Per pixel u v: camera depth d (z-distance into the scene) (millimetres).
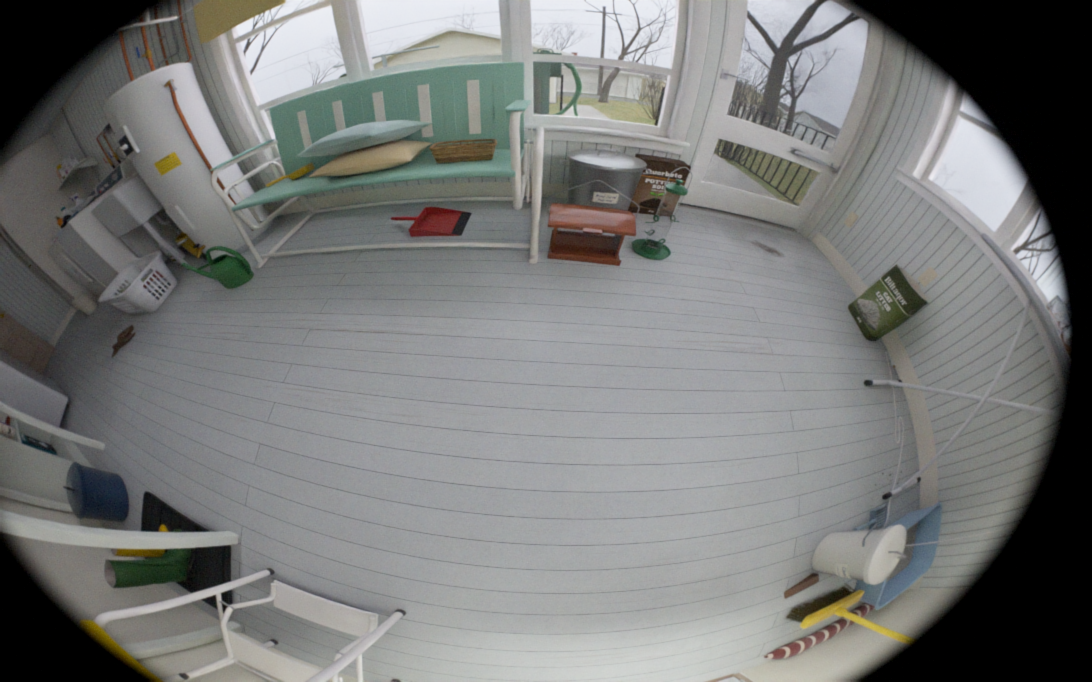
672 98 776
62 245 600
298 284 1088
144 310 1049
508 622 406
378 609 417
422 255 1141
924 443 445
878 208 681
